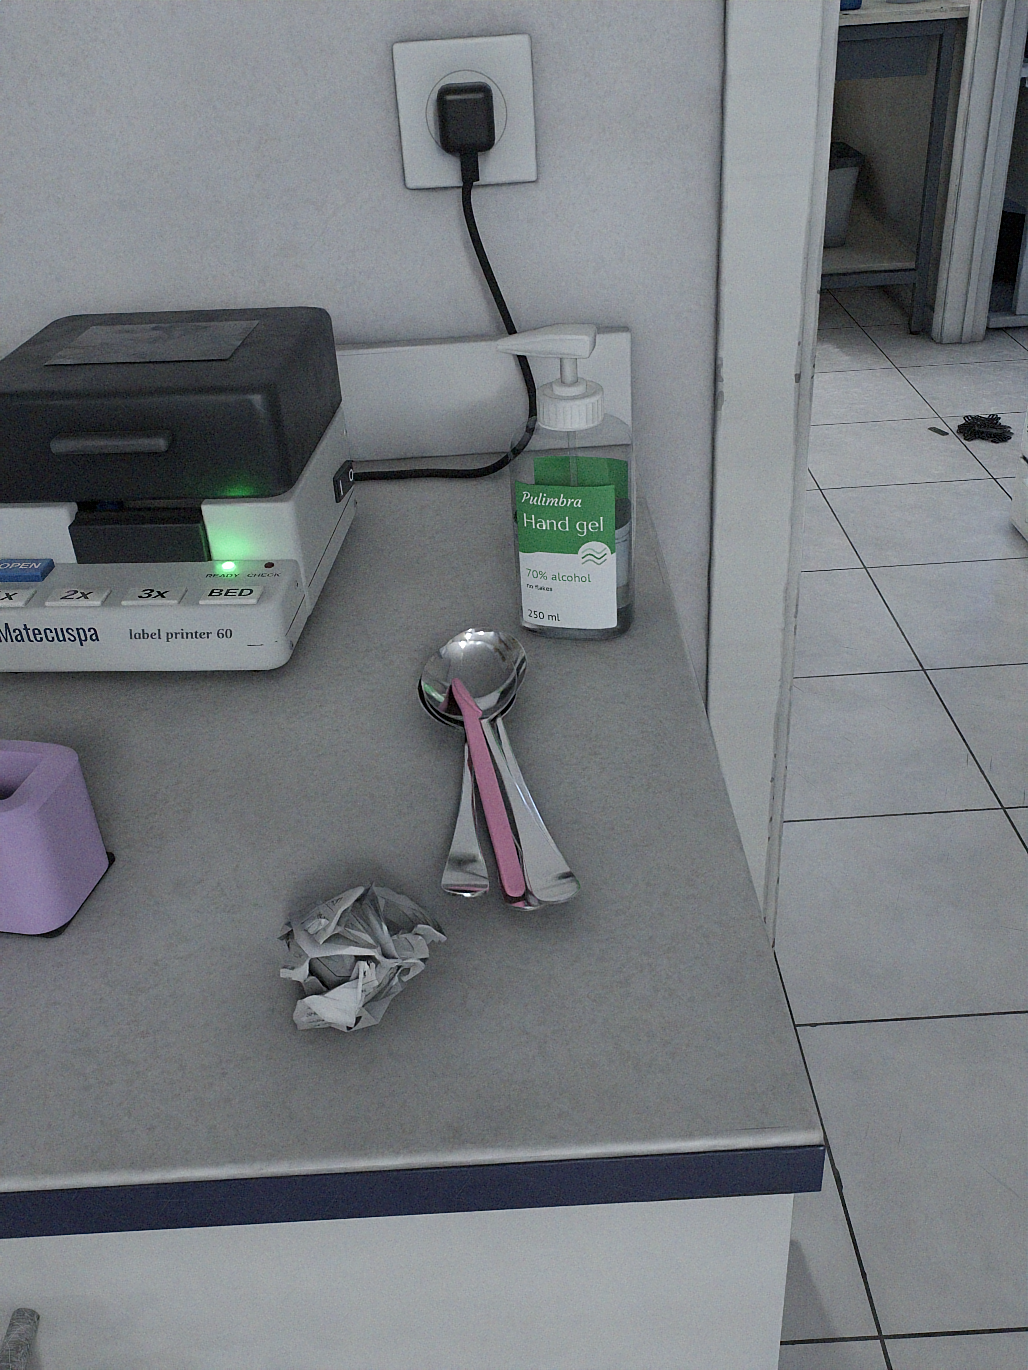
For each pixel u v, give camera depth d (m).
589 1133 0.403
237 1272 0.460
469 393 0.871
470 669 0.608
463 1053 0.434
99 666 0.651
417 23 0.767
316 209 0.822
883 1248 1.338
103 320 0.744
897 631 2.410
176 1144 0.409
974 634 2.384
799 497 0.936
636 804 0.546
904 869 1.839
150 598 0.635
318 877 0.517
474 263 0.842
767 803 1.072
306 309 0.739
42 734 0.620
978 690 2.223
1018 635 2.372
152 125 0.793
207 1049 0.442
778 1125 0.402
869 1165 1.424
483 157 0.797
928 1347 1.246
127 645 0.643
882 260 3.864
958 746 2.086
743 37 0.764
